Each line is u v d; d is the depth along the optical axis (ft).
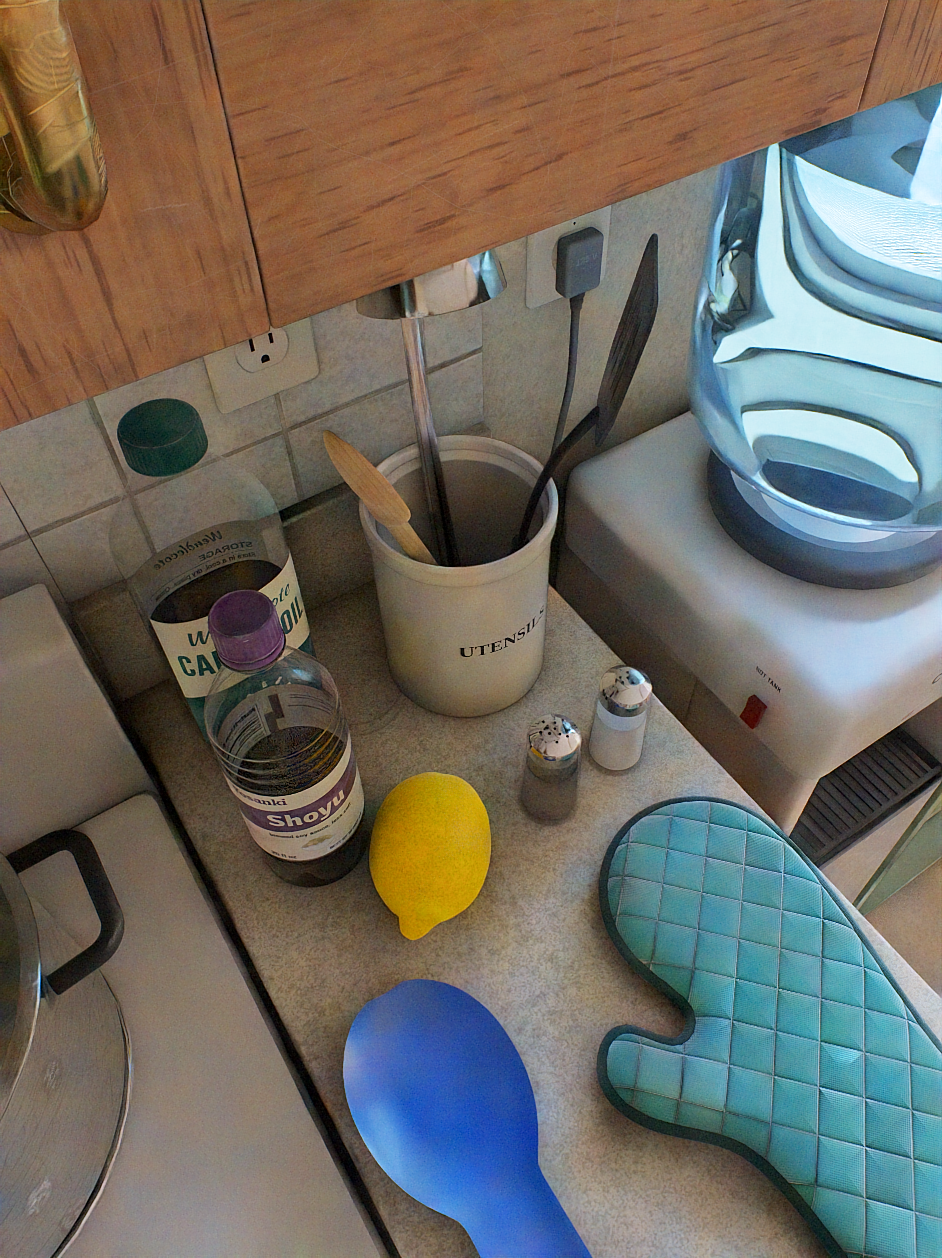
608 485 2.517
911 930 4.929
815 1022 1.712
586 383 2.578
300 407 2.057
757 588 2.279
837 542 2.311
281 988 1.861
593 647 2.365
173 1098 1.769
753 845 1.928
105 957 1.479
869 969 1.773
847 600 2.249
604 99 0.685
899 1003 1.740
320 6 0.536
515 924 1.930
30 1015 1.375
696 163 0.776
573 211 0.737
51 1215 1.517
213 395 1.914
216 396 1.907
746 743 2.393
